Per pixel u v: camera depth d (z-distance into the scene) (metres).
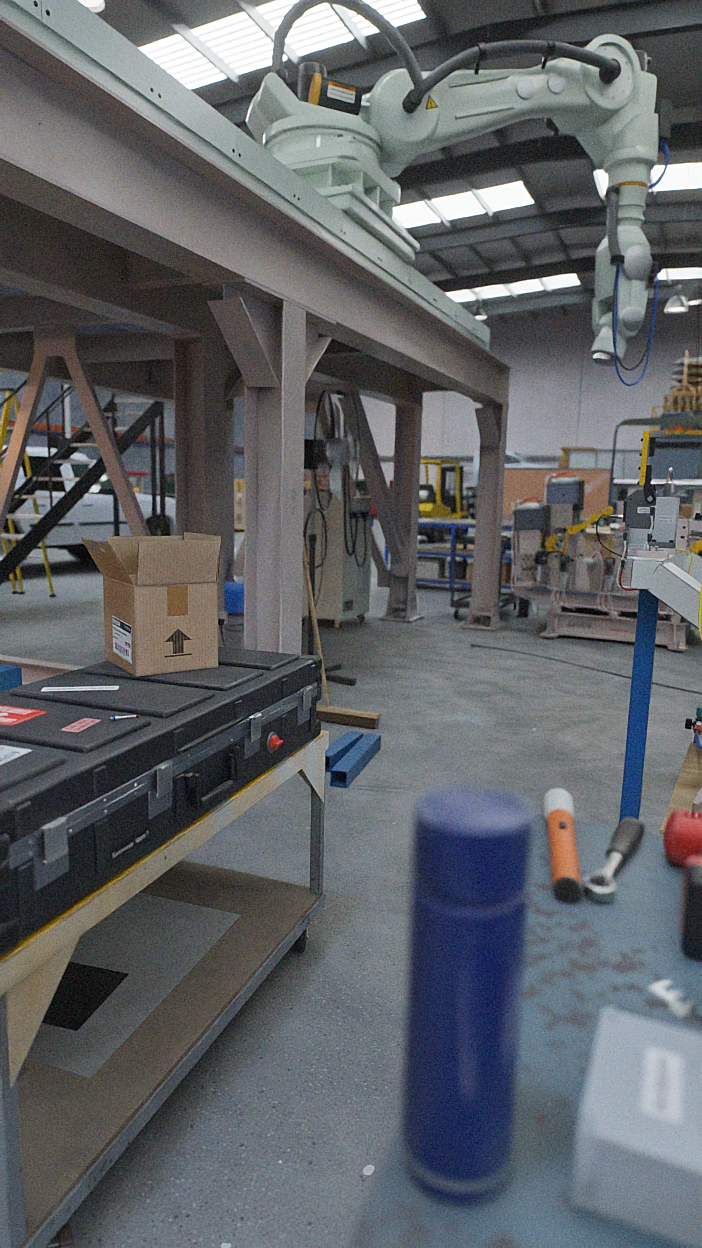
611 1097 0.474
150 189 2.712
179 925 1.991
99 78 2.569
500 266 26.371
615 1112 0.463
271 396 3.615
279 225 3.496
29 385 4.999
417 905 0.444
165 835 1.410
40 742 1.281
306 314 3.676
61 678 1.685
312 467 5.086
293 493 3.645
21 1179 1.137
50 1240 1.203
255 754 1.717
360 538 7.332
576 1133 0.509
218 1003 1.695
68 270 3.509
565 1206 0.456
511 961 0.435
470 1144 0.446
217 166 2.886
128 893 1.317
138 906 2.077
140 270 3.813
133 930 1.964
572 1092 0.544
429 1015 0.443
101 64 2.553
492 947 0.427
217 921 2.014
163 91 2.836
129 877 1.316
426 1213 0.450
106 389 6.825
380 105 4.536
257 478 3.705
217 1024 1.654
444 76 4.548
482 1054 0.437
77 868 1.190
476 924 0.423
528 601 8.225
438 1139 0.450
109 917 2.020
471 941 0.425
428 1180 0.457
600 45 4.881
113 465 4.813
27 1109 1.395
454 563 7.896
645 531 2.684
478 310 26.775
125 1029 1.605
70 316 4.783
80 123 2.399
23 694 1.571
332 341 5.595
